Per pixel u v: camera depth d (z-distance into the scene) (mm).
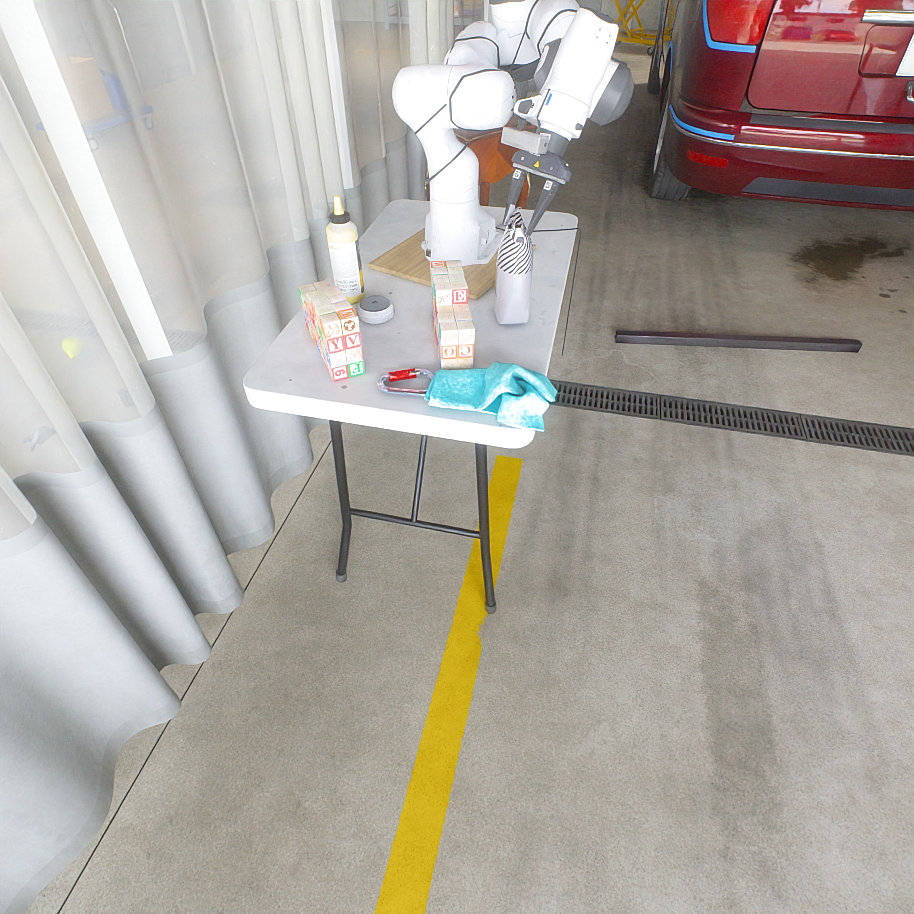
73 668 1056
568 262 1401
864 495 1835
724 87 2551
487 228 1384
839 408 2146
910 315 2615
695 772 1259
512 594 1584
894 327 2544
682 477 1898
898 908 1087
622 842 1167
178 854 1158
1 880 965
